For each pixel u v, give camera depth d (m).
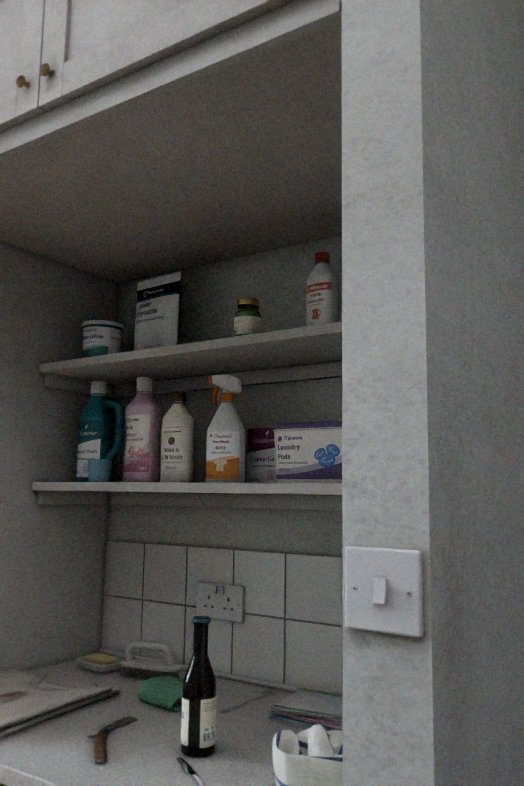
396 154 0.782
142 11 1.074
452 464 0.779
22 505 1.756
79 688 1.551
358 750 0.720
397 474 0.734
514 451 1.008
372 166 0.798
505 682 0.894
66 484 1.709
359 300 0.785
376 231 0.784
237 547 1.732
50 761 1.153
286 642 1.609
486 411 0.903
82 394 1.944
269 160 1.304
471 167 0.920
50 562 1.816
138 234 1.689
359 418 0.767
